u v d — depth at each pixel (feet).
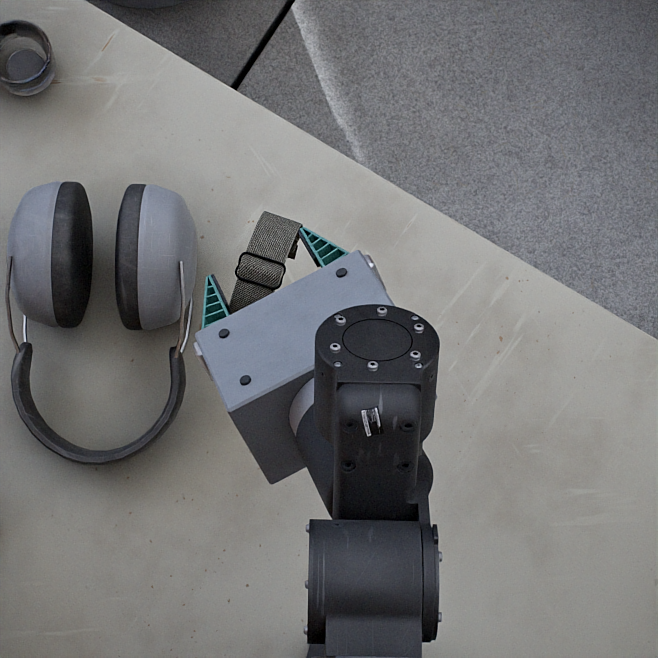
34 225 3.076
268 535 3.212
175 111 3.400
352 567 2.033
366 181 3.369
